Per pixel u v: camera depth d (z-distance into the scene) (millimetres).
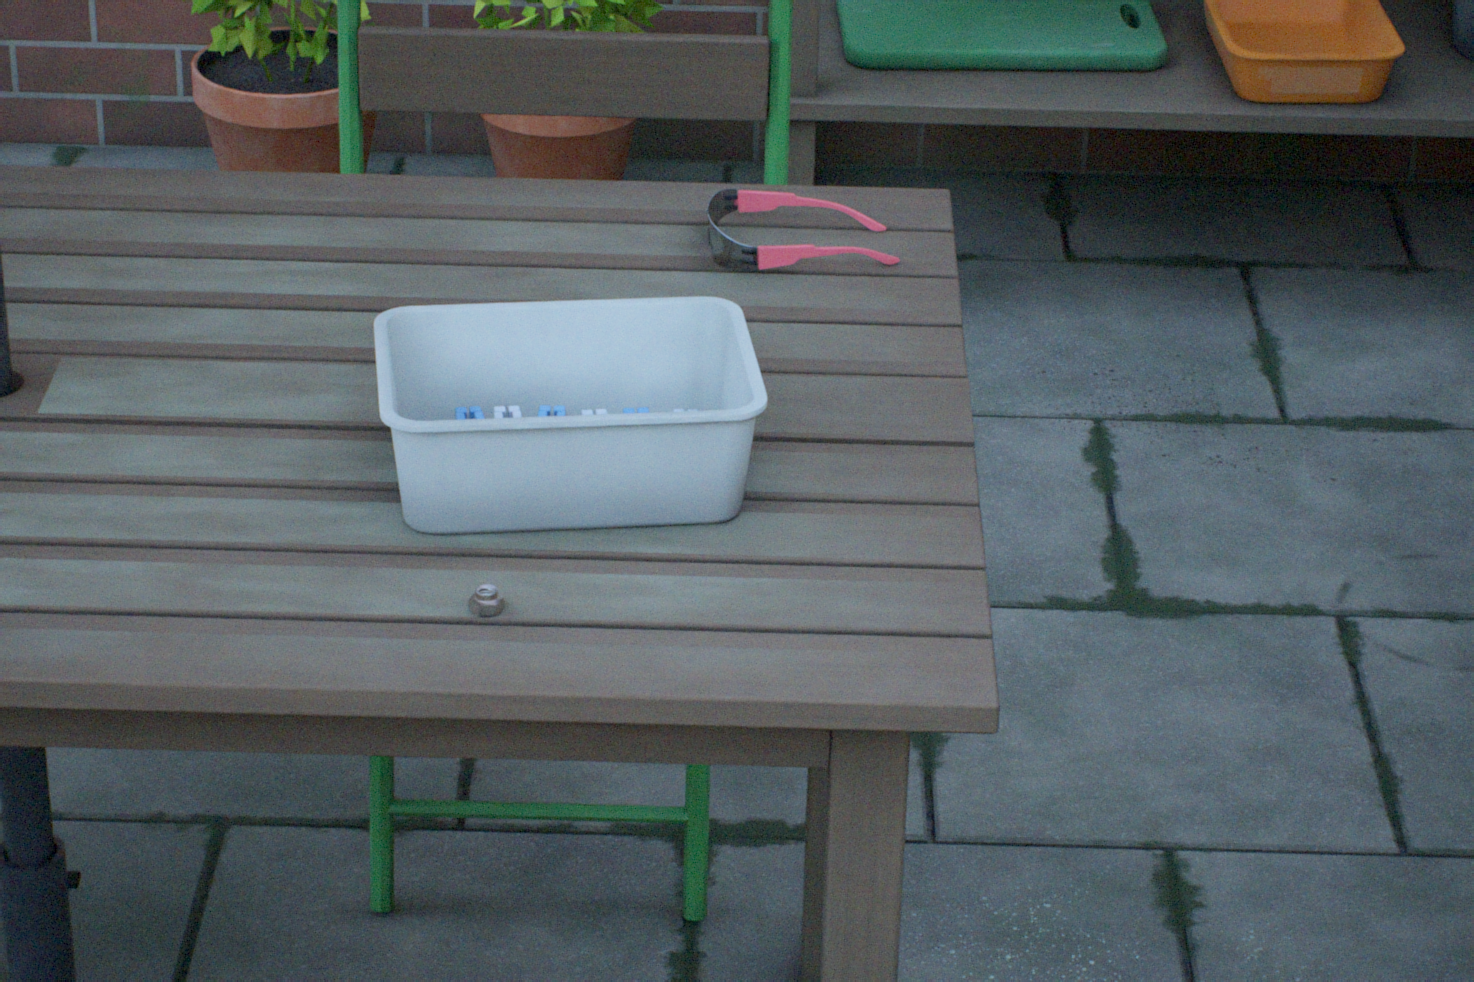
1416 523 3814
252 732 2160
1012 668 3519
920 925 3115
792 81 4086
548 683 2078
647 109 3173
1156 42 4206
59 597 2157
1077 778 3338
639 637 2129
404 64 3156
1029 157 4671
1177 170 4677
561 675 2087
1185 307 4305
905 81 4149
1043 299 4317
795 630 2145
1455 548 3765
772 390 2437
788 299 2573
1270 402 4073
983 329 4235
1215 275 4393
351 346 2486
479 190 2743
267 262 2612
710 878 3172
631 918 3116
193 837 3216
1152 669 3523
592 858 3199
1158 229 4519
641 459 2220
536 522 2237
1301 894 3172
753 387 2239
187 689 2071
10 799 2566
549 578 2192
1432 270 4417
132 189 2730
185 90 4645
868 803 2171
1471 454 3966
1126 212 4566
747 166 4679
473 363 2350
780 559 2222
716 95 3165
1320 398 4085
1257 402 4072
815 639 2131
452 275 2598
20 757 2547
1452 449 3976
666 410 2382
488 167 4656
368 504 2274
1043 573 3697
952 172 4674
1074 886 3176
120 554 2207
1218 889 3176
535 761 3344
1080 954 3081
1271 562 3728
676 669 2096
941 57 4170
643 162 4683
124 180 2746
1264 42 4282
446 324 2337
